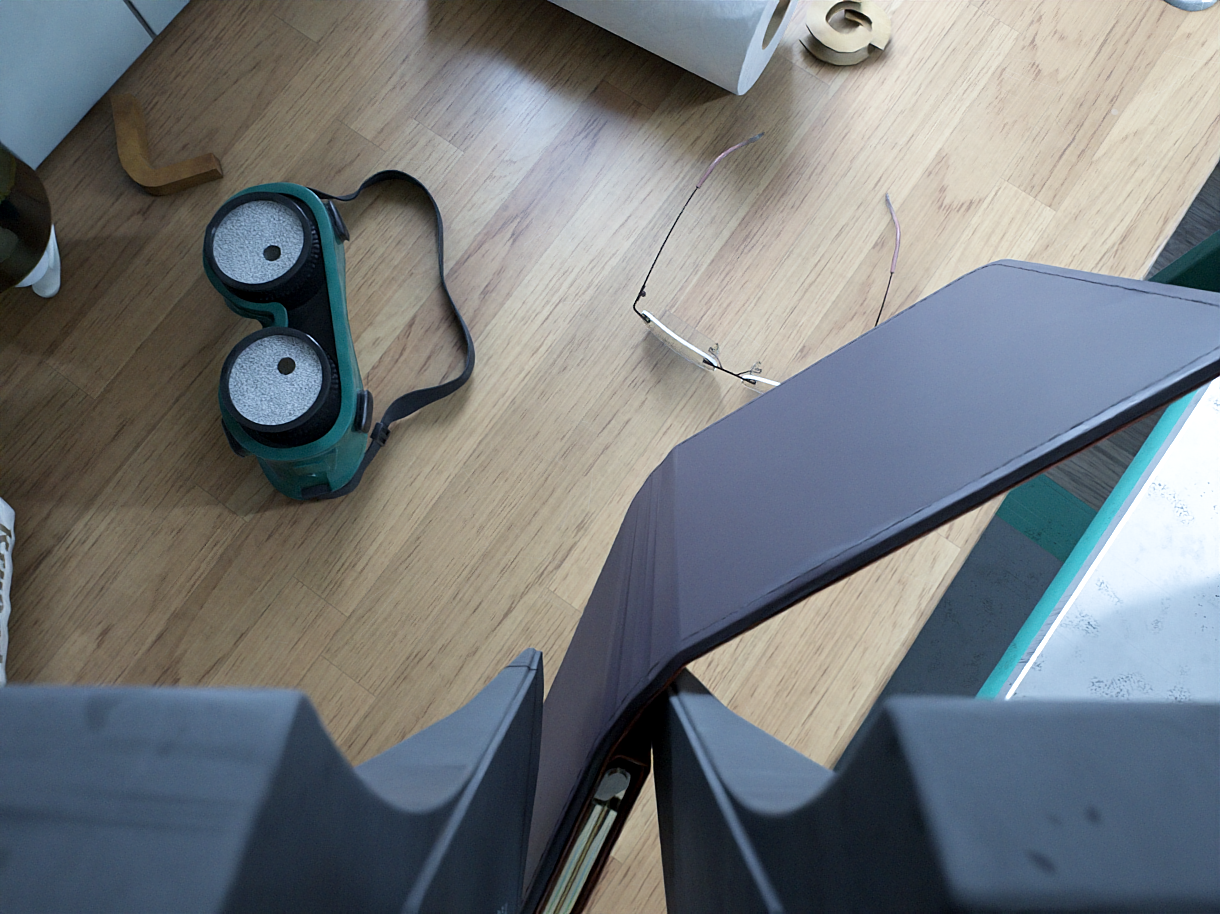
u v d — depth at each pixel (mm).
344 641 518
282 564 527
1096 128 583
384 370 550
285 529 531
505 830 111
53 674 515
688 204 572
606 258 565
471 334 555
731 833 79
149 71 590
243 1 601
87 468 538
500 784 104
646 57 593
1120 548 531
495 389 548
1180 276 783
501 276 562
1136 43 595
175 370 550
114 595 523
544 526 532
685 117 584
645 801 502
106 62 571
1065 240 568
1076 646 520
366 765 91
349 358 497
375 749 507
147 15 576
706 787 92
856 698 513
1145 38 596
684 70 591
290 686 514
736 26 509
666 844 131
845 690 513
